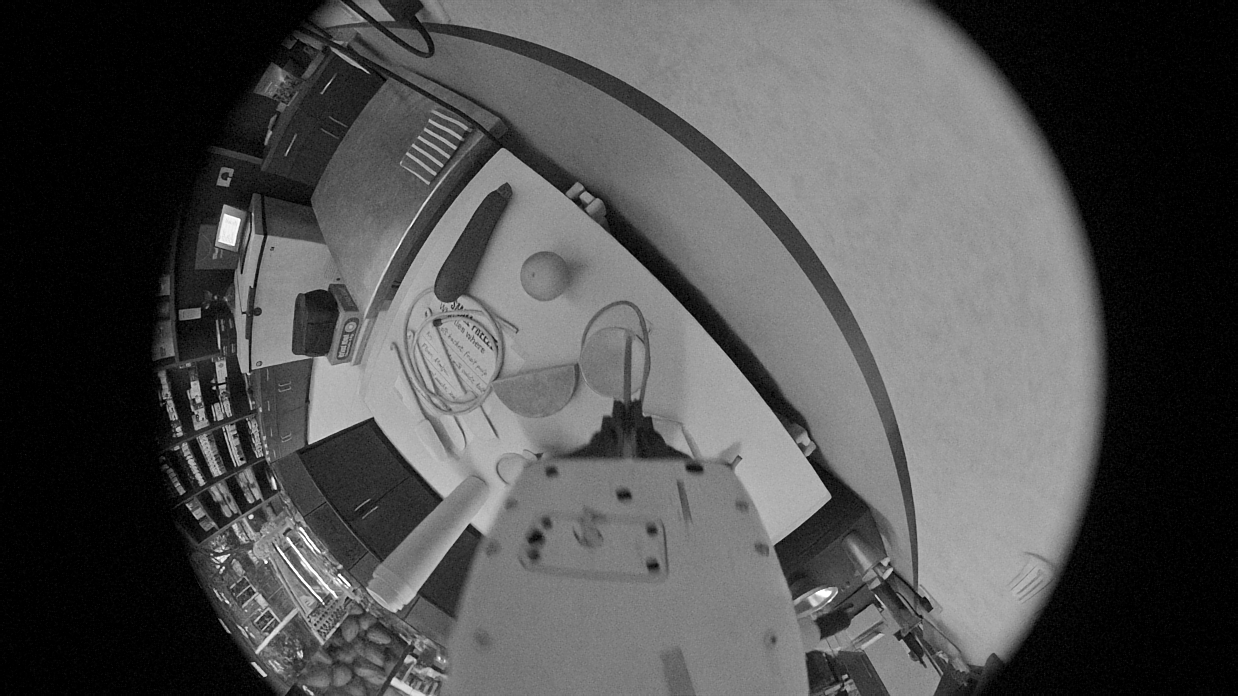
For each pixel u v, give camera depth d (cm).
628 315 32.4
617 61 8.0
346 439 102.2
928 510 13.0
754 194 11.8
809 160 7.0
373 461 111.8
